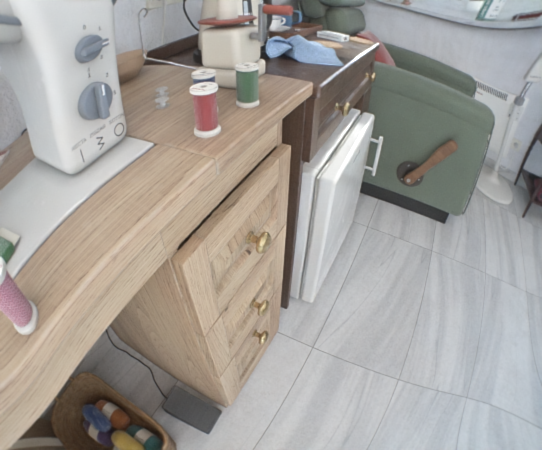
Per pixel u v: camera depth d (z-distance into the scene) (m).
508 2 1.153
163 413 0.793
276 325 0.903
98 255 0.229
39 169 0.326
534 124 1.354
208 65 0.450
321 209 0.773
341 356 0.938
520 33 1.160
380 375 0.881
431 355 0.909
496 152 1.589
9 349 0.158
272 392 0.860
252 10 0.558
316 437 0.750
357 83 0.843
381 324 1.012
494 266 1.159
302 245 0.886
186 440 0.735
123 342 0.956
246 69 0.367
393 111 1.139
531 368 0.795
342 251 1.242
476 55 1.318
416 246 1.256
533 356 0.825
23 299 0.168
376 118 1.198
